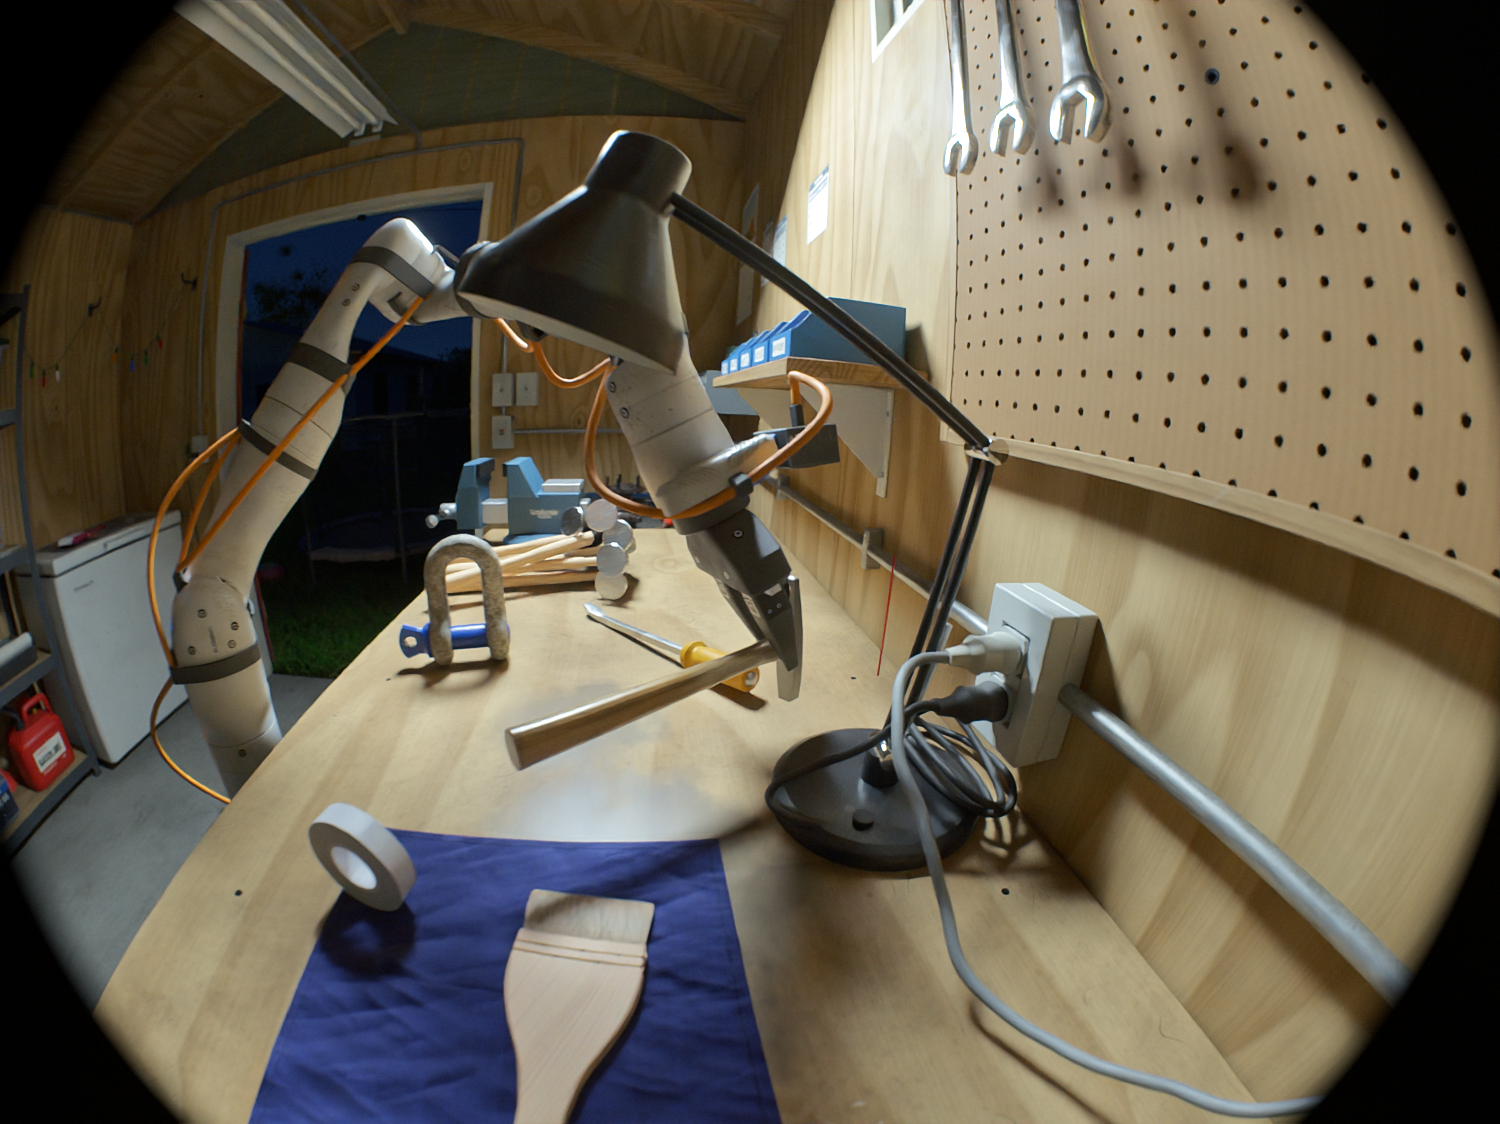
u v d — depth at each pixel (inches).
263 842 10.76
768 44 50.92
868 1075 7.52
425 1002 7.98
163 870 32.75
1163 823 9.80
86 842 28.19
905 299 23.92
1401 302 3.39
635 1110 6.62
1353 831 4.71
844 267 31.63
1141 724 11.10
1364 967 2.93
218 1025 5.00
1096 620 12.95
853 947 10.88
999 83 12.72
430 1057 6.73
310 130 55.30
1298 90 3.59
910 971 10.07
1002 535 17.61
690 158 67.05
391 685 20.63
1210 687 9.08
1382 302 3.79
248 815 11.49
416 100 58.59
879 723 20.84
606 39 58.35
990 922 11.23
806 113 37.20
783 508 48.16
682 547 44.74
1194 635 9.68
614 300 9.42
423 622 27.21
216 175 52.18
